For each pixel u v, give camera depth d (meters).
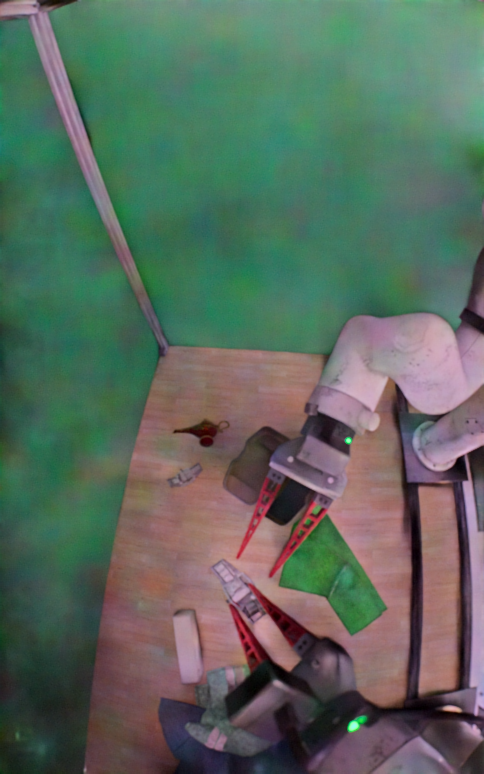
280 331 0.727
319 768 0.092
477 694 0.337
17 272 0.291
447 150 0.301
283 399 0.732
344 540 0.545
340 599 0.488
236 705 0.115
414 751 0.082
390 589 0.491
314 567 0.528
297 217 0.449
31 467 0.337
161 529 0.581
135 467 0.654
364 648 0.433
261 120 0.316
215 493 0.620
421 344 0.230
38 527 0.340
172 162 0.378
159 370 0.791
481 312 0.278
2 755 0.152
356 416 0.289
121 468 0.611
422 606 0.449
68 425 0.423
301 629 0.206
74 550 0.421
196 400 0.740
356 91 0.264
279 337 0.749
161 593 0.510
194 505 0.607
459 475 0.577
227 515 0.594
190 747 0.321
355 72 0.243
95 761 0.297
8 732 0.179
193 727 0.343
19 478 0.313
